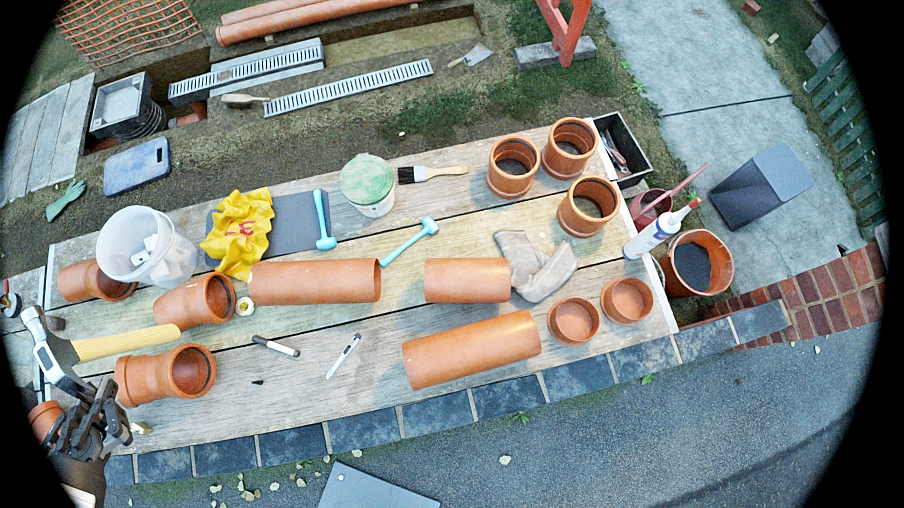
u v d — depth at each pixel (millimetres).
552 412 1619
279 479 1557
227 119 2176
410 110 2135
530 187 1107
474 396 1163
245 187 2024
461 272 894
